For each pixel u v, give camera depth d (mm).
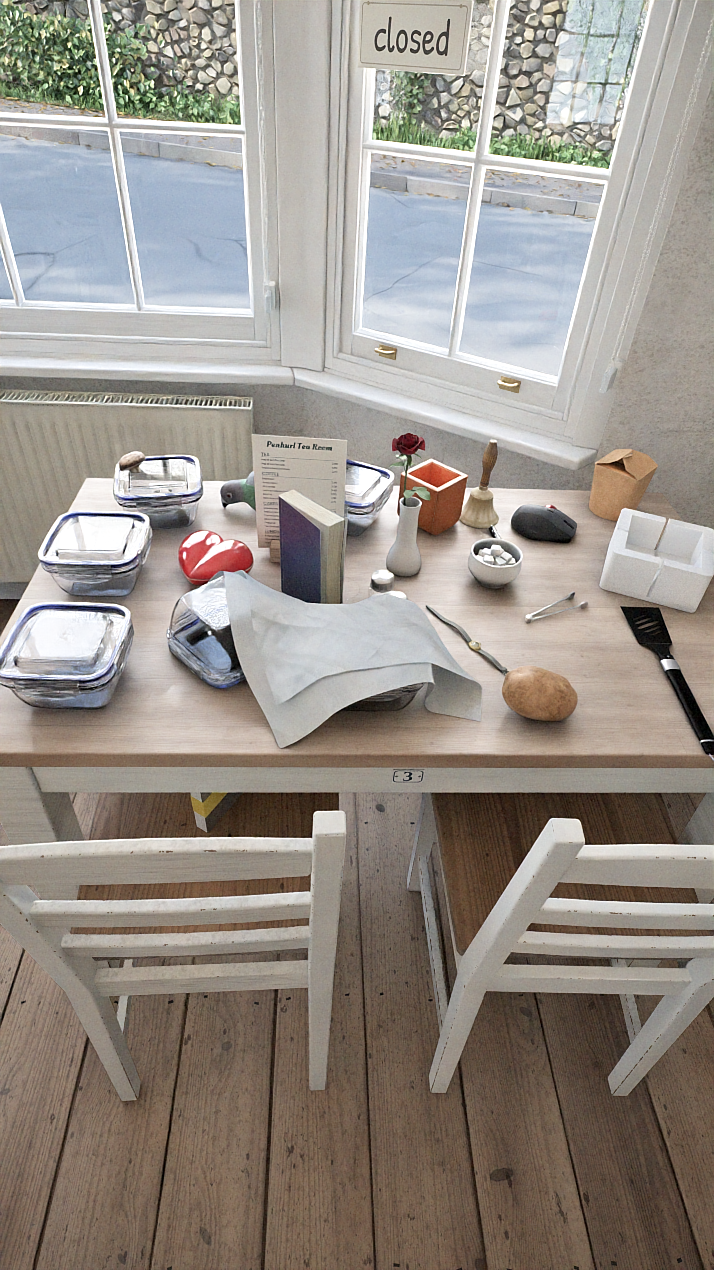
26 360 1701
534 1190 1128
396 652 871
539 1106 1218
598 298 1301
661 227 1184
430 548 1219
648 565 1090
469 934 989
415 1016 1322
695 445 1459
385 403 1611
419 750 868
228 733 875
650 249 1209
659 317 1280
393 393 1650
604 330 1314
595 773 942
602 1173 1149
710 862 643
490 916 825
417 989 1360
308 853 642
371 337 1636
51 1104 1187
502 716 919
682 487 1528
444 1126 1189
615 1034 1314
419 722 904
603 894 1046
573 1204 1117
